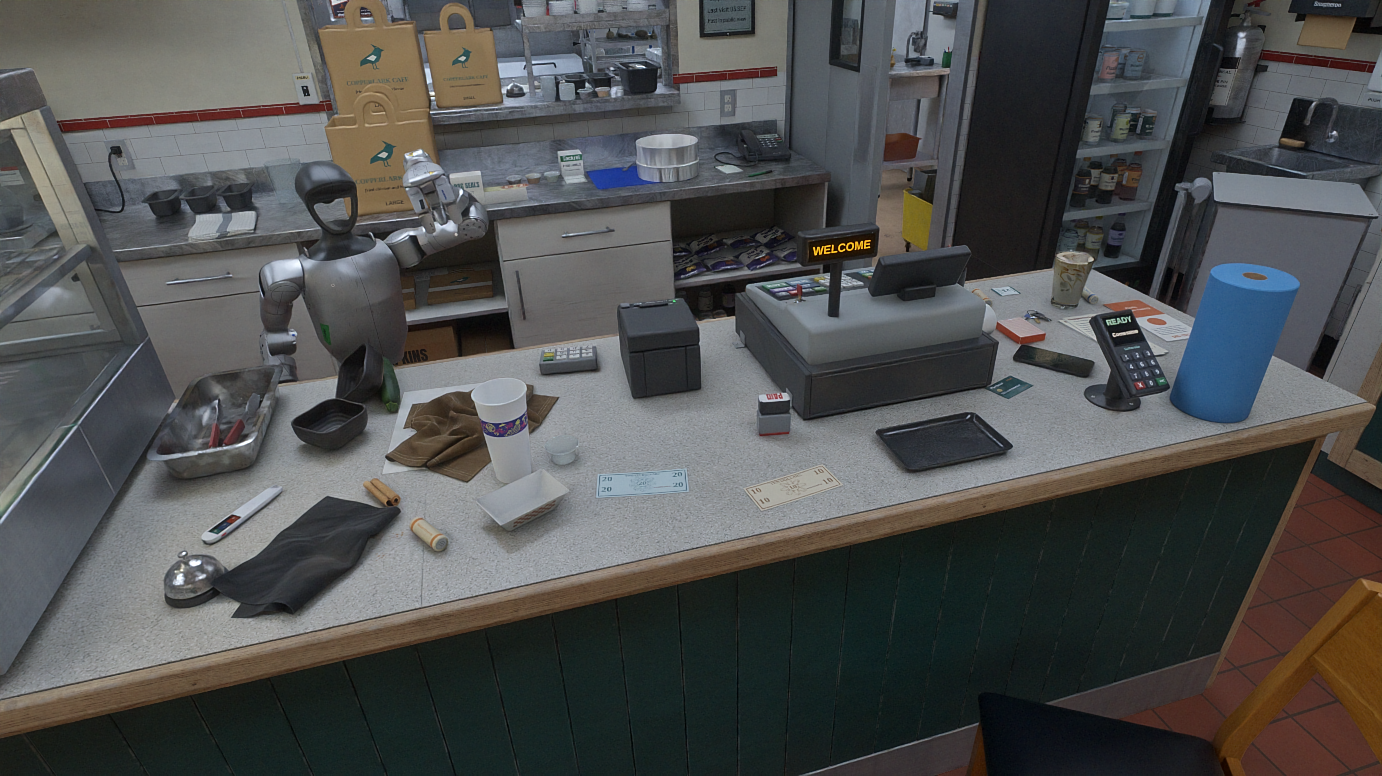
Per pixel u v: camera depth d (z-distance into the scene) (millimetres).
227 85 2883
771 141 3309
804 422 1448
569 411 1512
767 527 1190
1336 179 2941
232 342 2734
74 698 962
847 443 1382
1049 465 1305
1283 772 1747
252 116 2946
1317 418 1403
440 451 1373
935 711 1645
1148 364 1406
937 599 1461
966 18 3584
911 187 4599
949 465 1314
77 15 2666
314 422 1455
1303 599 2194
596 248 2937
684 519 1213
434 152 2700
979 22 3568
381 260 1737
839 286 1402
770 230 3546
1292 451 1547
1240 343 1321
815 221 3244
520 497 1256
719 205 3606
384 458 1390
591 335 3107
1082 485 1304
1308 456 1571
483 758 1327
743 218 3671
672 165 2951
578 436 1432
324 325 1714
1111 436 1374
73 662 1002
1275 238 2606
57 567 1092
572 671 1284
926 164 5749
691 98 3374
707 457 1359
